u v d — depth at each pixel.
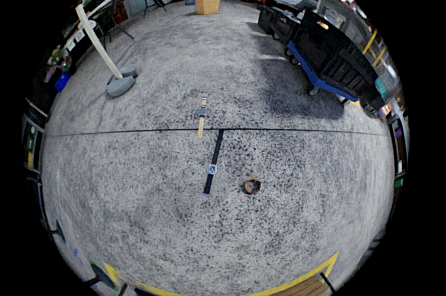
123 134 0.501
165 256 0.319
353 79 0.306
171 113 0.535
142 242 0.334
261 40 0.803
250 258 0.321
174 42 0.776
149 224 0.371
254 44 0.763
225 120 0.522
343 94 0.440
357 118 0.565
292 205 0.397
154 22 1.121
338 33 0.166
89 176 0.416
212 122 0.519
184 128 0.510
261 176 0.444
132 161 0.459
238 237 0.362
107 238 0.304
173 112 0.537
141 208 0.392
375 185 0.324
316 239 0.313
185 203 0.410
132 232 0.346
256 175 0.446
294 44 0.528
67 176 0.388
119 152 0.470
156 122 0.521
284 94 0.582
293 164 0.456
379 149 0.449
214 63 0.654
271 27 0.708
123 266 0.246
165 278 0.262
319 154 0.468
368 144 0.478
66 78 0.843
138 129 0.510
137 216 0.378
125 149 0.476
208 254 0.334
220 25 0.911
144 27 1.074
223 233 0.370
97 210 0.356
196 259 0.323
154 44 0.793
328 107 0.572
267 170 0.451
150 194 0.416
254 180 0.439
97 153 0.464
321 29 0.258
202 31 0.845
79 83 0.746
